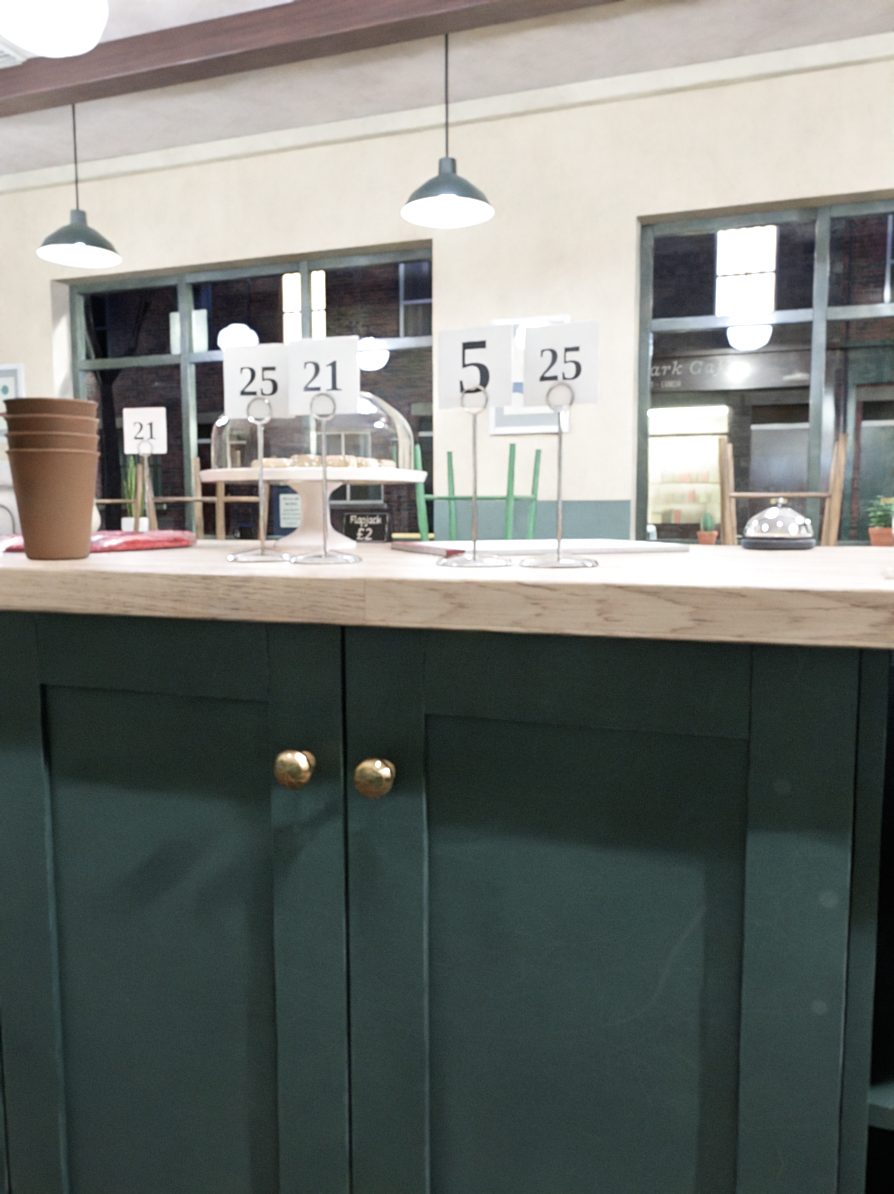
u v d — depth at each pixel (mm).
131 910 885
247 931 842
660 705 686
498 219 4512
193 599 770
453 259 4608
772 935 675
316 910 805
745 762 677
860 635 598
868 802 662
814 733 651
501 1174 778
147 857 872
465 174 4546
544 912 742
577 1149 752
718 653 669
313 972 812
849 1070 685
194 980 868
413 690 753
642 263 4445
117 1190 926
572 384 803
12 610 839
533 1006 753
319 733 787
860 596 596
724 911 693
